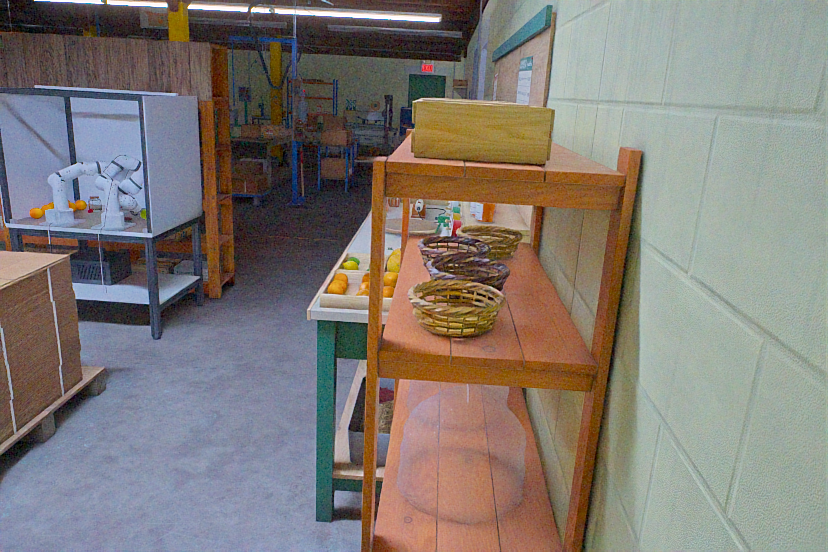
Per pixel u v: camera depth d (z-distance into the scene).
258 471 2.755
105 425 3.047
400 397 1.862
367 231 3.449
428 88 16.173
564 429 1.445
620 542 0.995
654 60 0.978
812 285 0.533
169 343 4.028
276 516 2.475
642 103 1.024
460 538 1.286
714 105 0.749
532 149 1.074
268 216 8.029
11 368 2.653
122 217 3.926
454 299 1.319
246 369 3.725
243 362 3.815
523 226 2.137
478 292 1.306
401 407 1.804
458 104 1.058
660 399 0.863
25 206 4.081
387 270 2.705
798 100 0.571
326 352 2.251
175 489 2.603
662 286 0.882
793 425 0.547
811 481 0.517
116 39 4.378
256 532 2.381
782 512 0.556
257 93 16.247
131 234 3.868
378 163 1.011
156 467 2.742
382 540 1.268
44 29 16.032
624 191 1.010
